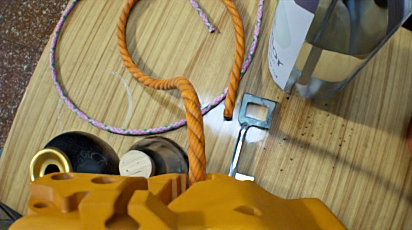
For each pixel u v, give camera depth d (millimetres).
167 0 276
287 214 64
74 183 63
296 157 239
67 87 269
